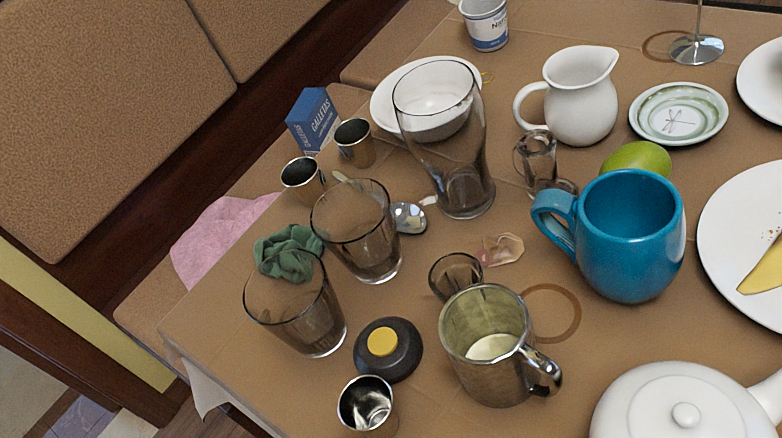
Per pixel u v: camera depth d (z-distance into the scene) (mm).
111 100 1093
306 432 567
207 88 1239
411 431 536
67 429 1618
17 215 1029
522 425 510
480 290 512
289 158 1305
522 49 826
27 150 1009
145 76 1128
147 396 1451
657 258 475
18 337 1175
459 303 517
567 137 661
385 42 1474
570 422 499
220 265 742
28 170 1020
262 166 1316
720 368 490
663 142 623
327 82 1529
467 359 466
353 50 1585
